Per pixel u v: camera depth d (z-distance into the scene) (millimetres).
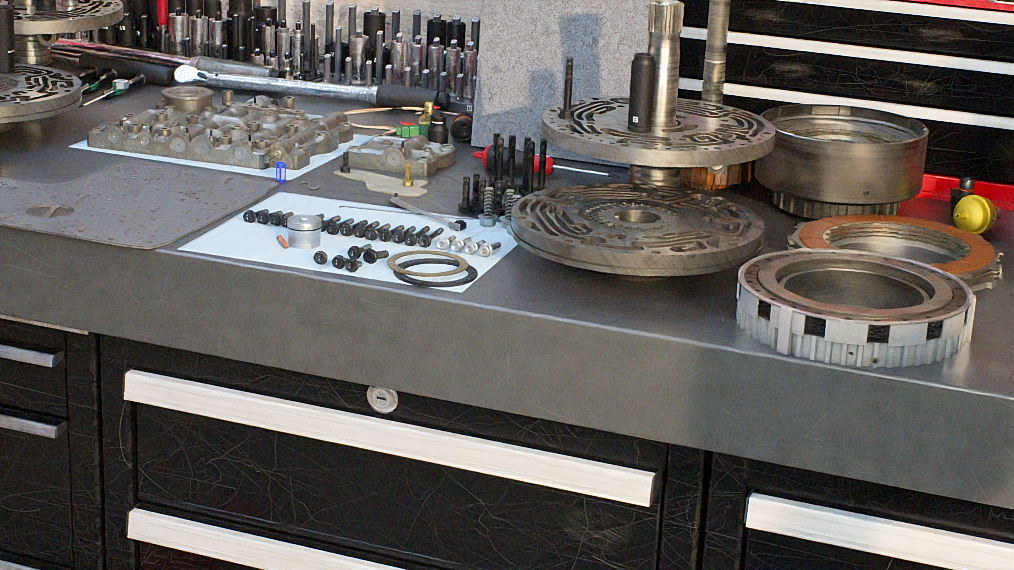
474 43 2485
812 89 2080
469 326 1664
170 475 1898
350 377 1727
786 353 1564
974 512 1580
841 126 2033
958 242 1837
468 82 2400
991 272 1769
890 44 2033
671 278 1750
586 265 1661
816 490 1629
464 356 1675
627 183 1871
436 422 1755
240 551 1862
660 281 1739
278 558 1847
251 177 2025
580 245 1663
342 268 1734
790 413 1572
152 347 1854
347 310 1707
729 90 2101
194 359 1839
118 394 1885
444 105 2346
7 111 2077
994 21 1969
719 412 1597
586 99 1993
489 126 2180
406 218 1899
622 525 1717
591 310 1652
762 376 1572
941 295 1604
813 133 2031
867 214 1934
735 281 1749
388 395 1761
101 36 2638
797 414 1570
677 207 1795
